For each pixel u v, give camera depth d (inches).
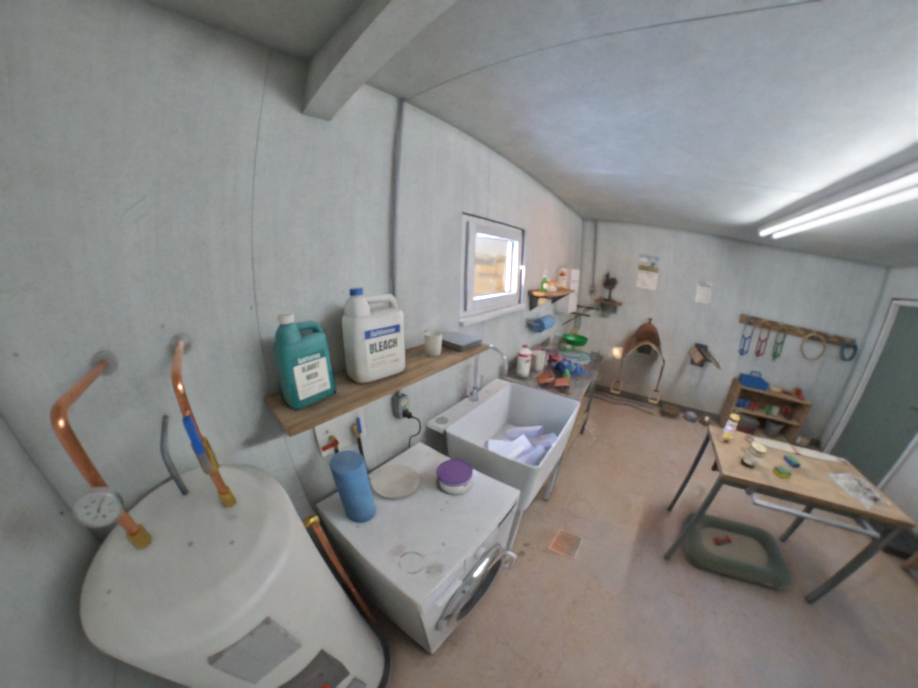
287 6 11.42
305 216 27.23
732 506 54.63
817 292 62.01
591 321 140.69
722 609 29.17
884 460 34.91
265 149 20.39
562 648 31.09
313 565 17.35
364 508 30.88
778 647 18.63
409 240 41.88
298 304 29.50
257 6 10.52
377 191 34.50
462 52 20.98
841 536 30.88
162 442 13.79
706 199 53.20
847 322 54.59
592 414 121.80
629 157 44.27
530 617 38.56
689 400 113.16
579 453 94.68
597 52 17.88
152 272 14.86
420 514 34.16
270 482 19.57
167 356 17.30
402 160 36.16
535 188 75.61
